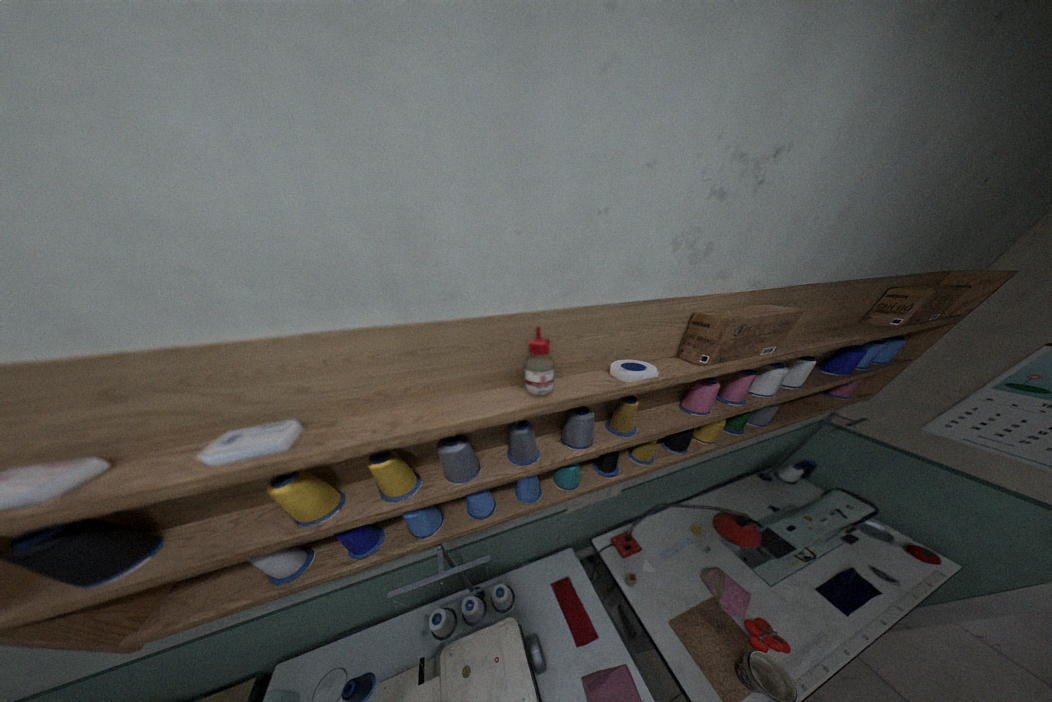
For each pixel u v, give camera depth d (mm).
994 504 811
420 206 228
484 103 203
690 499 1155
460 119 204
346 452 258
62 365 208
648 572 892
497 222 256
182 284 208
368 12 162
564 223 277
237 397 266
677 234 332
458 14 173
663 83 233
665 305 389
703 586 848
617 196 279
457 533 447
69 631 295
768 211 357
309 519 326
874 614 766
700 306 417
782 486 1201
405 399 337
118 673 516
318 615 657
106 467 244
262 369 258
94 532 268
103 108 152
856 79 288
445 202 232
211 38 150
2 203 160
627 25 203
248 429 273
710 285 407
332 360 276
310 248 221
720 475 1143
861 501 905
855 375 654
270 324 244
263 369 259
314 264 228
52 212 168
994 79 349
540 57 198
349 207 213
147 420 252
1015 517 784
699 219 329
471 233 254
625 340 407
